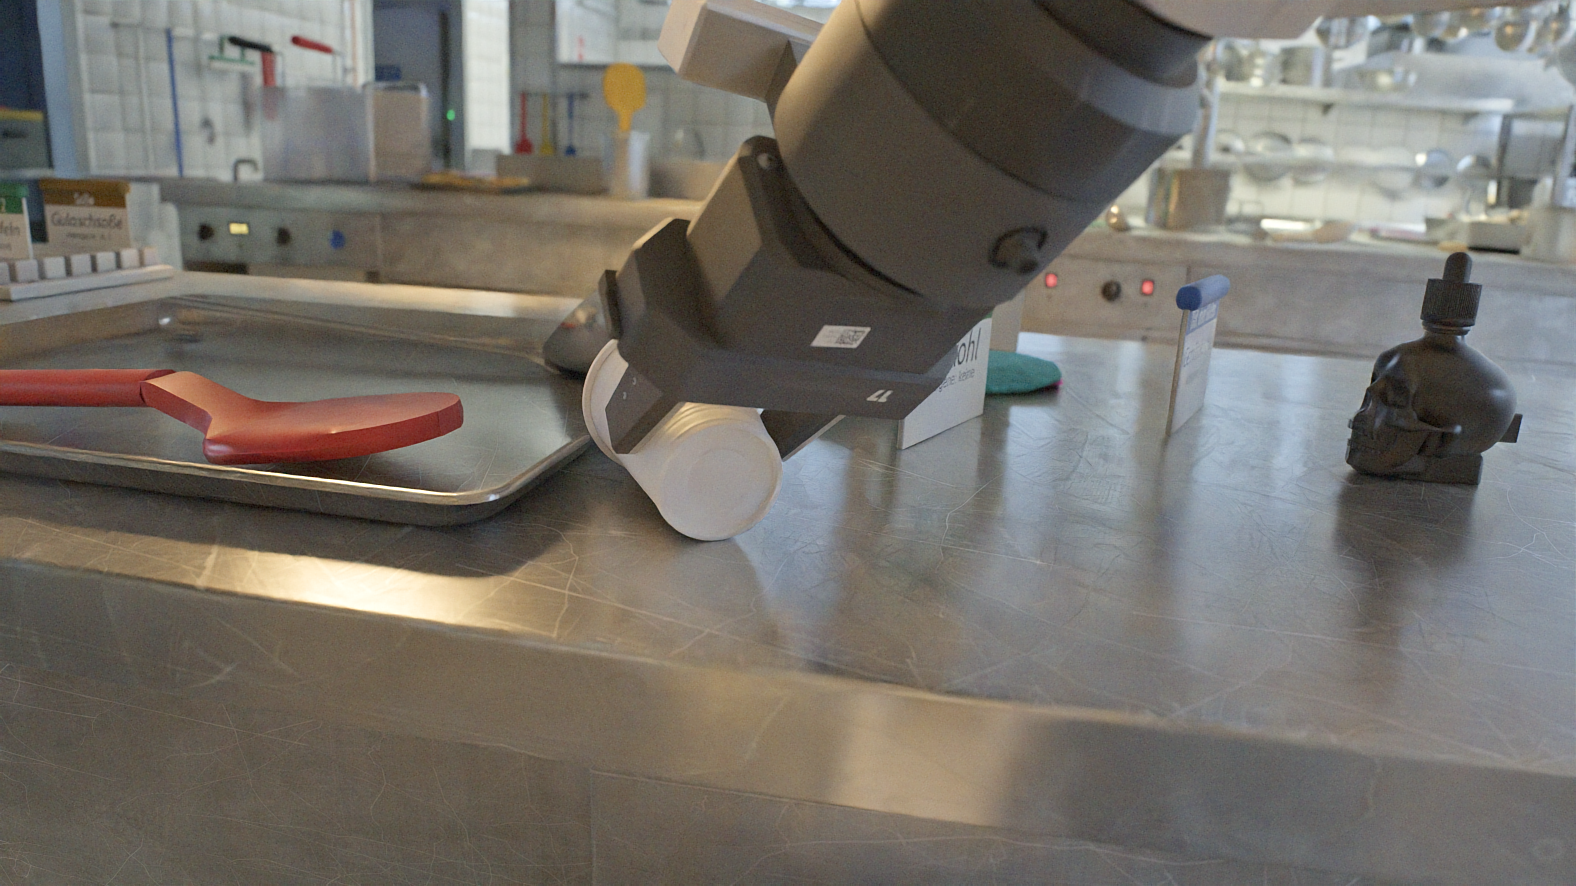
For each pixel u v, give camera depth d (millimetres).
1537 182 4055
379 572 314
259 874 384
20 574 307
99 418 458
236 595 294
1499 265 1764
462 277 2166
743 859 316
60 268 842
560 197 2174
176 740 374
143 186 4172
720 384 297
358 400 448
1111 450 504
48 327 610
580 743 283
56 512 347
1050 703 257
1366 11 221
